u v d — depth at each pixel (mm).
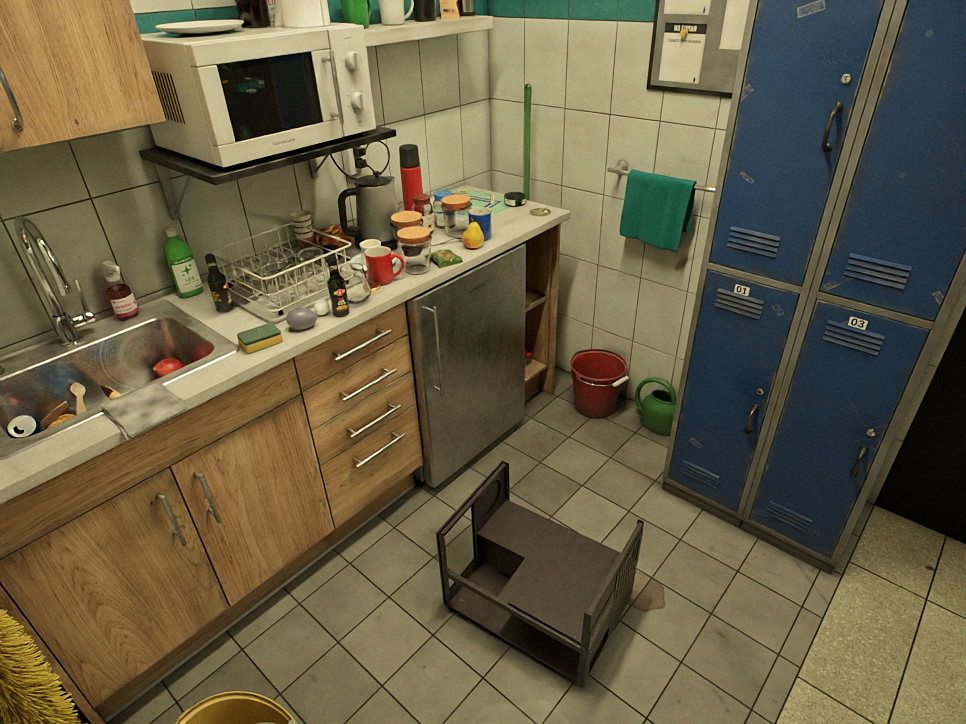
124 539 1412
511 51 2374
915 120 1295
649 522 2148
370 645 1790
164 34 1457
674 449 2143
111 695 1535
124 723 1625
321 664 1746
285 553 1832
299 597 1933
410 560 2040
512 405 2474
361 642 1799
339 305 1631
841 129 1392
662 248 2209
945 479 1980
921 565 1964
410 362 1962
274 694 1678
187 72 1314
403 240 1804
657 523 2141
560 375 2916
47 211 1505
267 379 1560
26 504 1221
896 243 1417
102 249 1629
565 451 2467
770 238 1601
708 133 2008
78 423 1294
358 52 1516
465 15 2125
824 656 1721
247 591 1767
